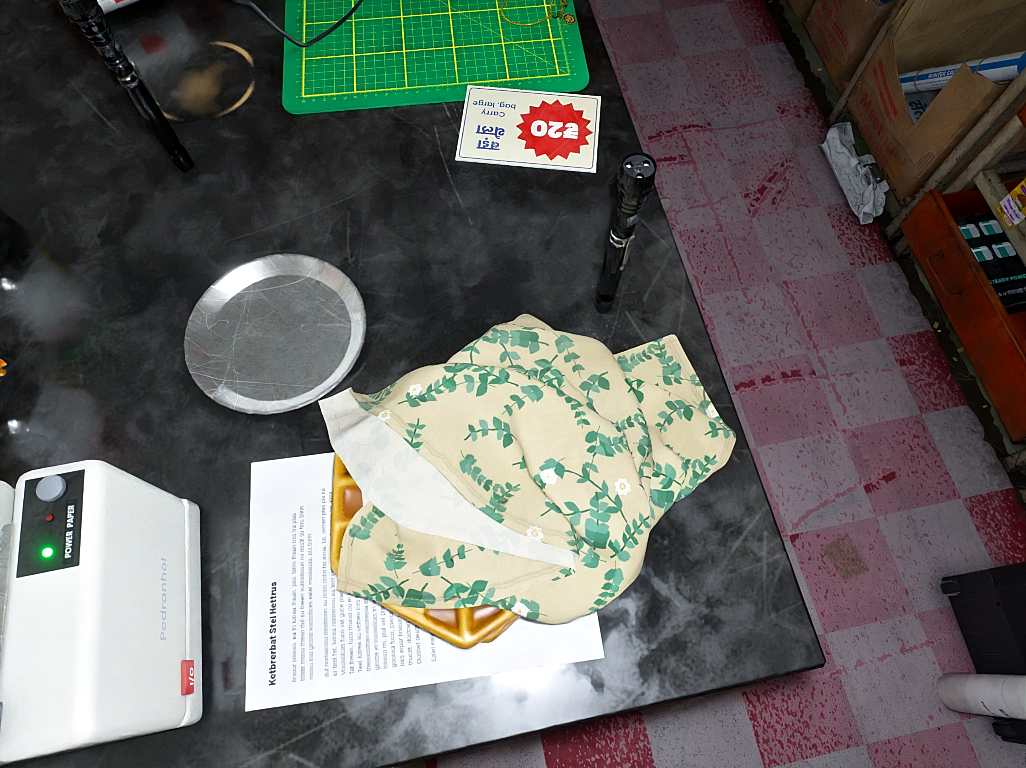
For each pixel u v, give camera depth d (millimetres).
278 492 482
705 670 437
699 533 473
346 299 543
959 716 1261
